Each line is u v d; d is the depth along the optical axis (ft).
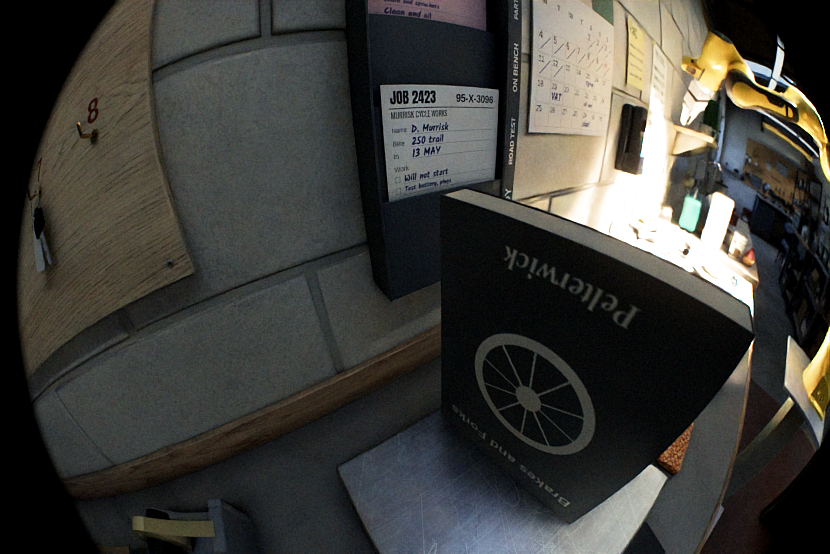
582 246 0.422
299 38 0.599
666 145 2.802
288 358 1.073
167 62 0.388
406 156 0.833
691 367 0.324
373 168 0.783
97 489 0.454
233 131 0.622
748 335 0.233
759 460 1.229
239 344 0.912
